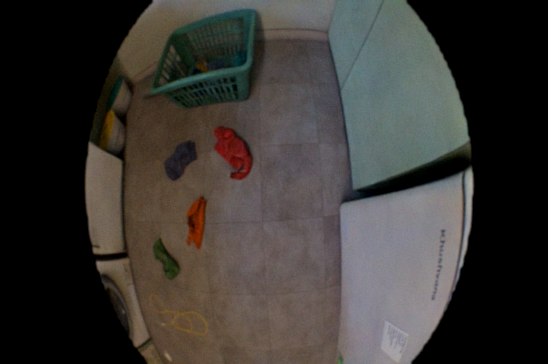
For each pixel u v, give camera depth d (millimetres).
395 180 596
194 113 974
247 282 876
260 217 915
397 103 432
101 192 587
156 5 417
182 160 909
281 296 871
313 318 857
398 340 284
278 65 1018
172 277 839
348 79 781
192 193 921
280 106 984
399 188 947
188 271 872
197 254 885
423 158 341
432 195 256
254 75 1006
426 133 316
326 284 881
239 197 924
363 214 615
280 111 981
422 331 186
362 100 672
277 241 904
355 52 649
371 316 486
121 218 860
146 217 897
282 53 1030
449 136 218
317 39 1035
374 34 458
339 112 989
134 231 881
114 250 675
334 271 890
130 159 936
